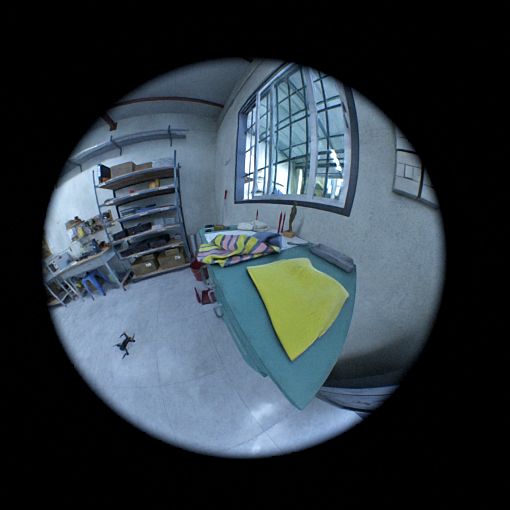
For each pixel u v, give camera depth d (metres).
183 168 0.976
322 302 0.090
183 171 1.006
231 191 0.896
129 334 0.393
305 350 0.056
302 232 0.382
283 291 0.119
